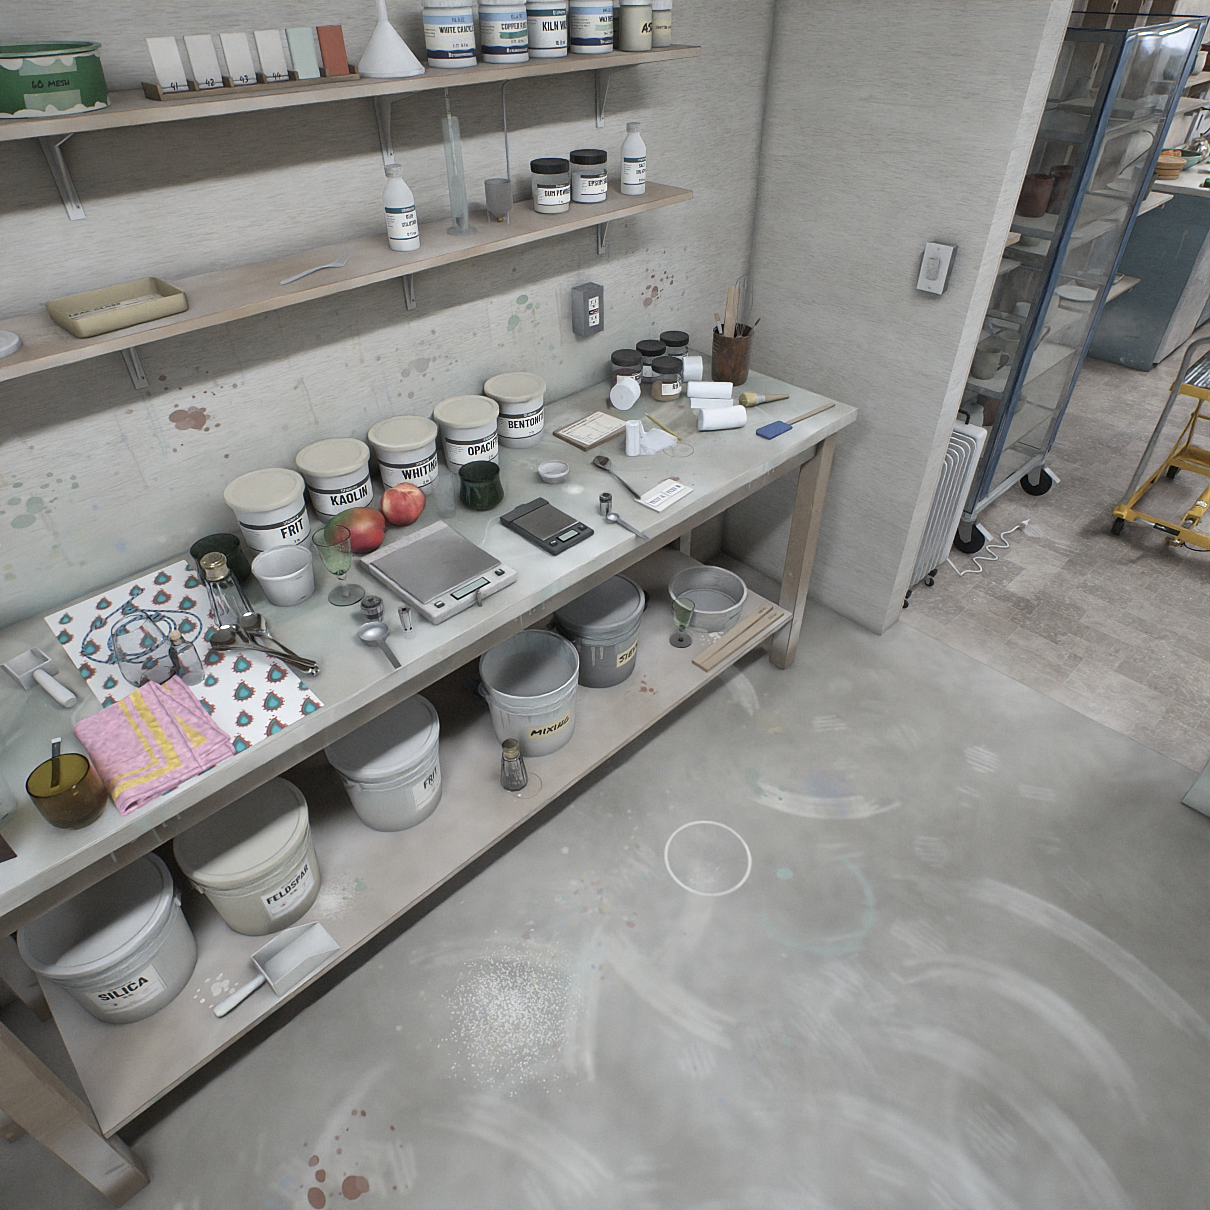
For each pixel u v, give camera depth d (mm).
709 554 3126
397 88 1326
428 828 1905
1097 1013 1796
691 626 2440
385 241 1592
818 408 2111
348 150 1521
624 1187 1552
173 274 1409
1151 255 4221
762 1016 1797
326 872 1816
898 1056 1730
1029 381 2884
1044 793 2262
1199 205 3992
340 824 1915
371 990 1850
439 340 1846
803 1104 1660
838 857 2109
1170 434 3898
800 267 2382
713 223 2309
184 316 1275
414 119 1582
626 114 1929
